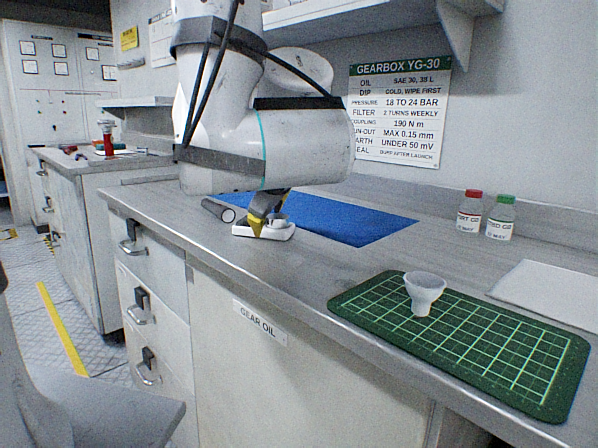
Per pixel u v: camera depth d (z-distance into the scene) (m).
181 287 0.833
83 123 3.281
